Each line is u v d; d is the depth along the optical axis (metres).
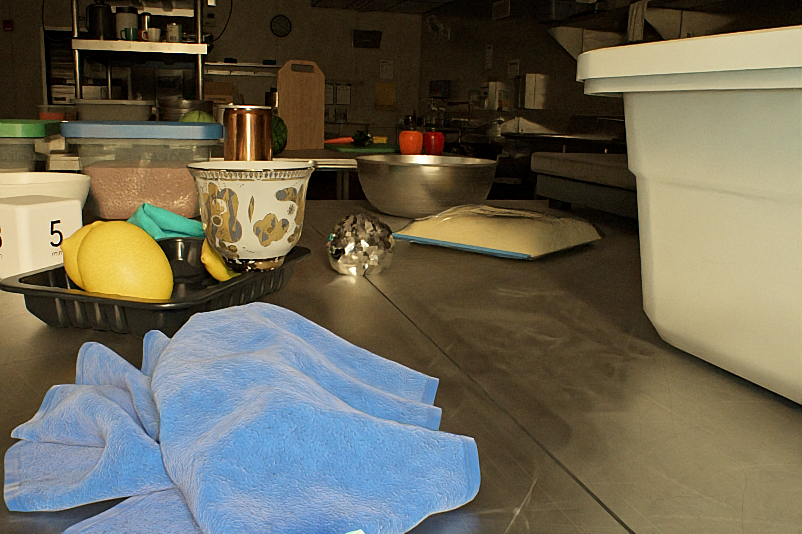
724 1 4.907
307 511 0.232
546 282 0.644
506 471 0.297
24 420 0.329
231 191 0.479
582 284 0.640
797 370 0.348
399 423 0.270
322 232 0.876
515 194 7.910
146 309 0.435
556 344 0.467
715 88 0.340
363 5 10.331
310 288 0.597
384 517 0.240
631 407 0.367
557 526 0.257
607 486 0.287
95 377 0.348
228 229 0.489
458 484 0.262
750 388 0.397
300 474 0.245
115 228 0.453
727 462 0.309
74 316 0.455
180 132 0.876
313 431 0.252
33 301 0.460
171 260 0.631
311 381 0.290
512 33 8.197
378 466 0.257
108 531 0.231
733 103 0.359
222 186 0.479
